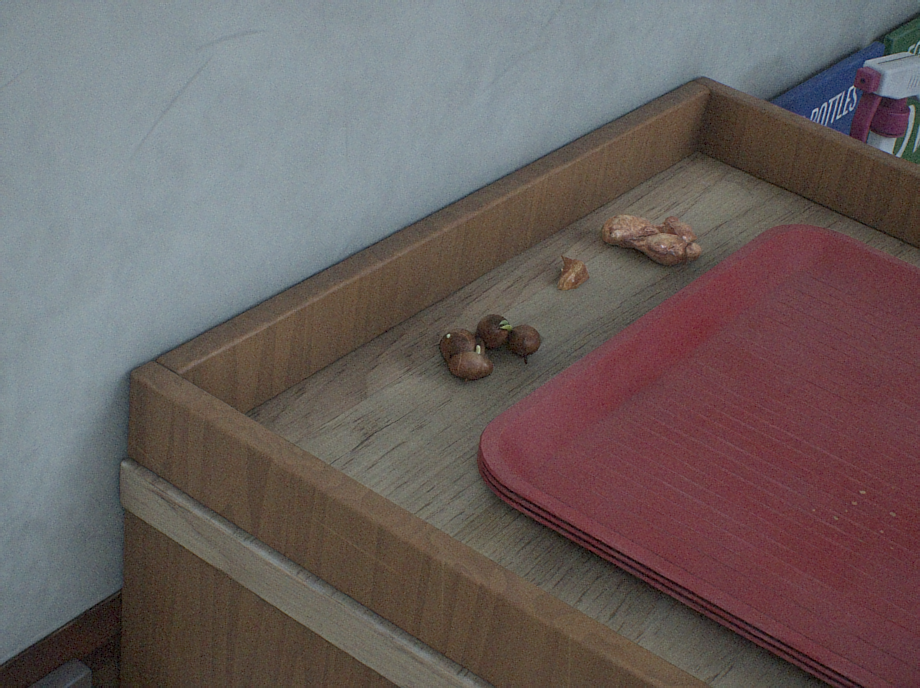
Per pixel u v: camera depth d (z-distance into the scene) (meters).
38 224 0.753
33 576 0.861
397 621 0.793
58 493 0.849
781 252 1.122
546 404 0.921
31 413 0.805
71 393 0.824
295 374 0.947
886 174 1.195
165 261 0.842
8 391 0.784
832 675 0.770
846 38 1.523
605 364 0.964
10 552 0.836
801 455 0.940
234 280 0.898
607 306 1.074
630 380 0.976
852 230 1.213
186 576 0.884
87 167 0.764
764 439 0.949
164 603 0.907
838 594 0.839
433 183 1.025
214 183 0.848
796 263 1.128
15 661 0.873
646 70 1.202
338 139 0.921
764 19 1.343
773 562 0.855
